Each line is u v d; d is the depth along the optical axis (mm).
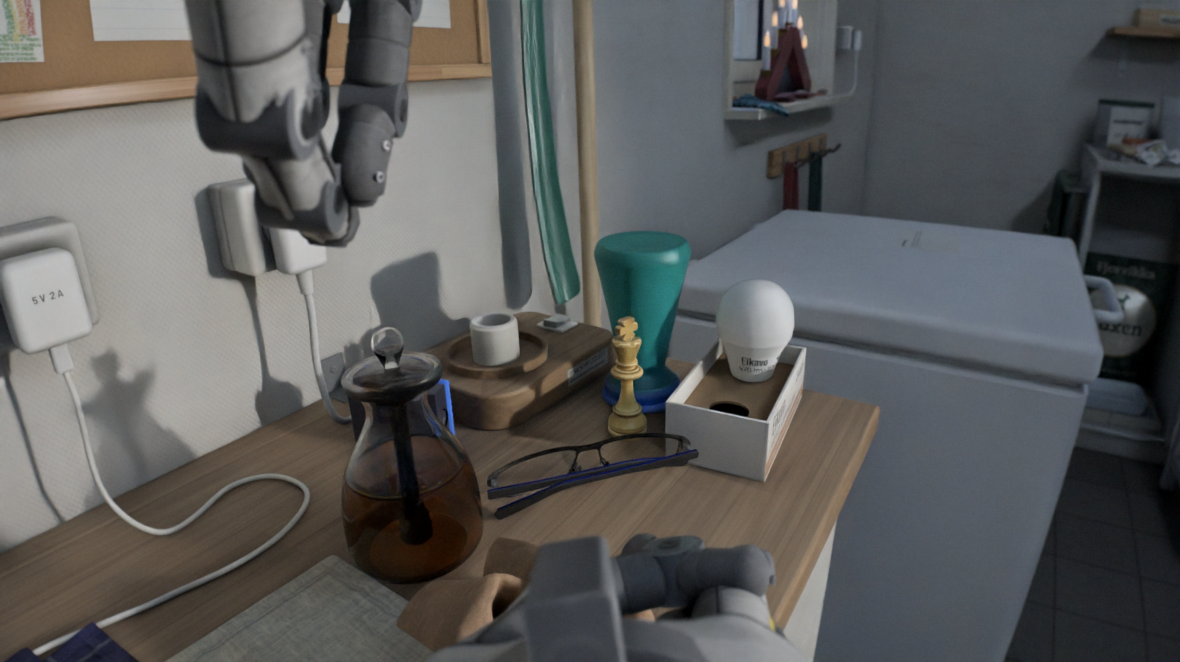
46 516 394
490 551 326
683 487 432
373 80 172
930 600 836
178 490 440
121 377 428
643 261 479
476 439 498
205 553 378
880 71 2308
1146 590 1313
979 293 812
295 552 380
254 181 166
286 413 547
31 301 316
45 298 322
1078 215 1877
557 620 99
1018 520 741
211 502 423
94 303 369
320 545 386
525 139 752
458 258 692
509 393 501
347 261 575
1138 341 1891
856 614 908
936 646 849
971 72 2139
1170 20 1638
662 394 527
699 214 1203
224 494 436
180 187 443
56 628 313
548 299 842
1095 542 1489
